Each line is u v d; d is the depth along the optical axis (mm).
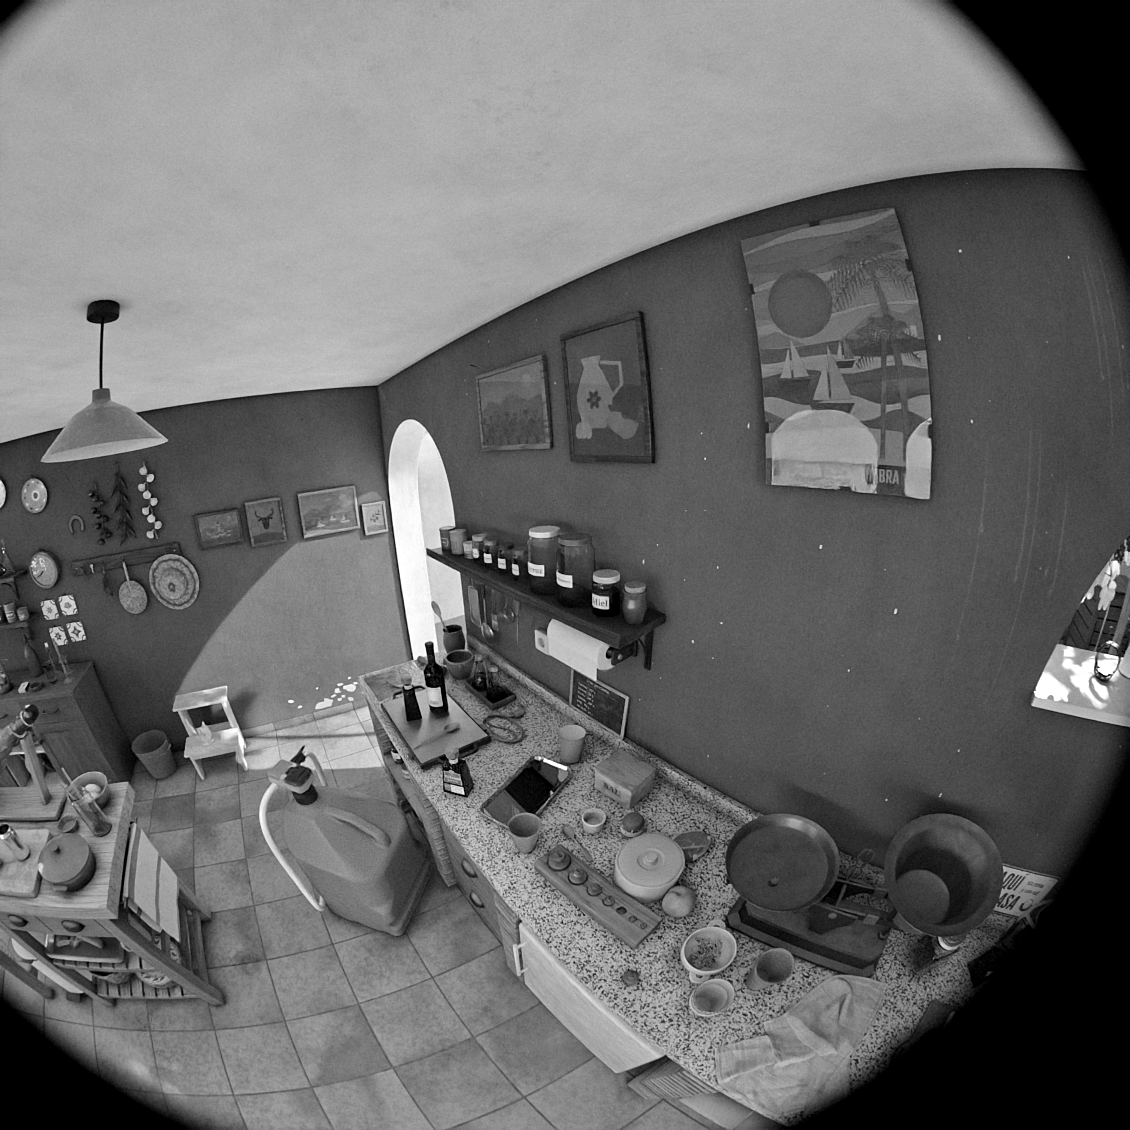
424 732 1315
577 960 486
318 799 1241
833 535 593
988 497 317
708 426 805
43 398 1012
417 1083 380
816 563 628
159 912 598
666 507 943
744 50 194
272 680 2514
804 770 631
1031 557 242
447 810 984
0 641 1349
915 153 217
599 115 373
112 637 1883
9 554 1423
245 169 392
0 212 180
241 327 1073
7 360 581
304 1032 524
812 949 306
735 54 206
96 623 1818
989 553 318
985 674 304
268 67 221
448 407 1849
